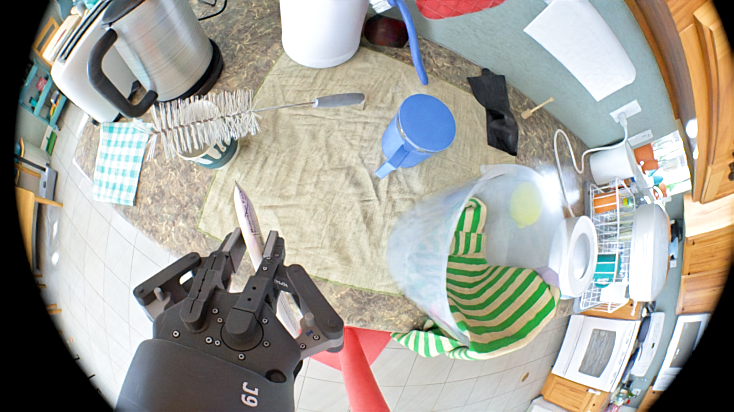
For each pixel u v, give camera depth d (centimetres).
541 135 51.4
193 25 21.6
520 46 41.3
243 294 8.6
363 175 34.6
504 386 103.0
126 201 20.0
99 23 9.4
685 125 17.5
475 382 101.4
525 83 50.9
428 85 43.4
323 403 76.3
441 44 49.1
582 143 60.1
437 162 38.9
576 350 100.7
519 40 40.0
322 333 8.5
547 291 19.3
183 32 19.8
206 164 22.4
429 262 30.6
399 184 35.8
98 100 15.5
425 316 30.2
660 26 9.3
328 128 35.3
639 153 47.9
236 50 34.7
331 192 32.5
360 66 40.7
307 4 24.0
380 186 34.8
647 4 9.3
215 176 27.9
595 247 39.1
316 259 29.0
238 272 25.0
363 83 39.6
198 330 5.7
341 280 28.9
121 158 21.6
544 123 53.7
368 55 42.1
